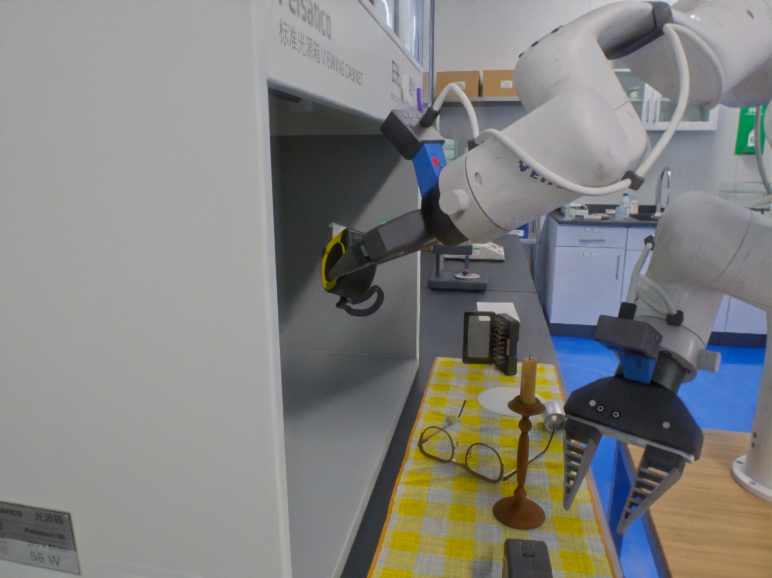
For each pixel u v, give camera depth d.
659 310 0.482
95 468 0.369
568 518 0.601
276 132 0.969
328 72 0.403
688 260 0.457
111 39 0.296
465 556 0.544
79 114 0.310
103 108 0.306
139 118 0.303
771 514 0.669
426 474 0.689
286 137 0.967
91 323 0.342
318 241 1.000
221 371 0.331
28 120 0.318
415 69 0.826
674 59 0.481
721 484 0.735
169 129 0.301
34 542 0.396
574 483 0.472
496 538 0.569
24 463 0.381
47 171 0.323
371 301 1.007
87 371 0.351
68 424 0.365
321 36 0.383
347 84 0.455
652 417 0.464
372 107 0.551
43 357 0.356
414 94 0.827
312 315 1.037
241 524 0.355
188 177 0.306
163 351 0.336
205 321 0.325
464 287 1.643
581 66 0.416
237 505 0.352
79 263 0.333
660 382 0.472
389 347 1.021
